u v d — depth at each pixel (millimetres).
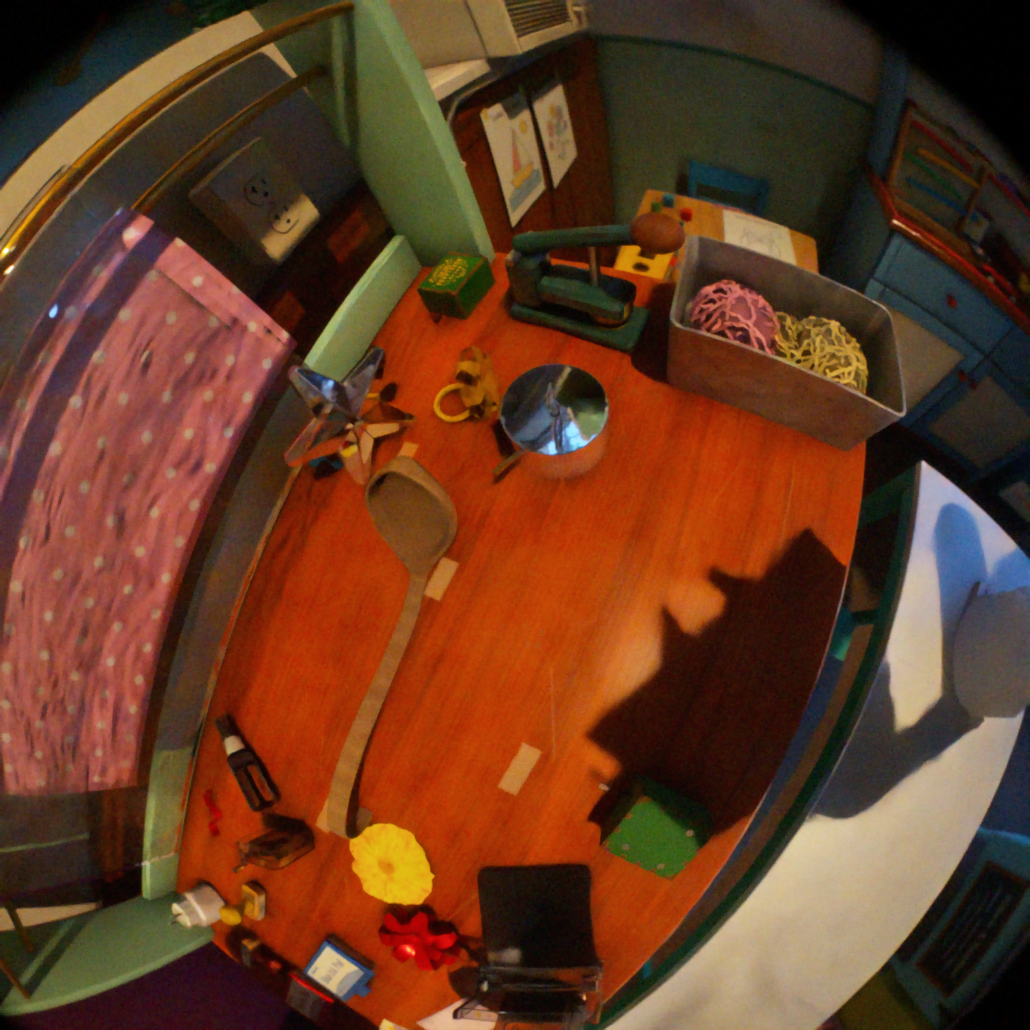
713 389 292
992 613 209
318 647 358
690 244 257
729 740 256
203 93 134
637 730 277
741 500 287
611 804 269
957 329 433
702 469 300
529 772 291
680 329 241
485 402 325
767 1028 189
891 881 213
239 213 223
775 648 259
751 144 605
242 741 364
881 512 414
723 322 259
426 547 331
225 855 346
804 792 316
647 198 813
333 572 369
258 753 356
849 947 200
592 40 434
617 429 325
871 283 554
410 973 269
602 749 280
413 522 322
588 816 272
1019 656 147
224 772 364
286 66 168
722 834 239
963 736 226
